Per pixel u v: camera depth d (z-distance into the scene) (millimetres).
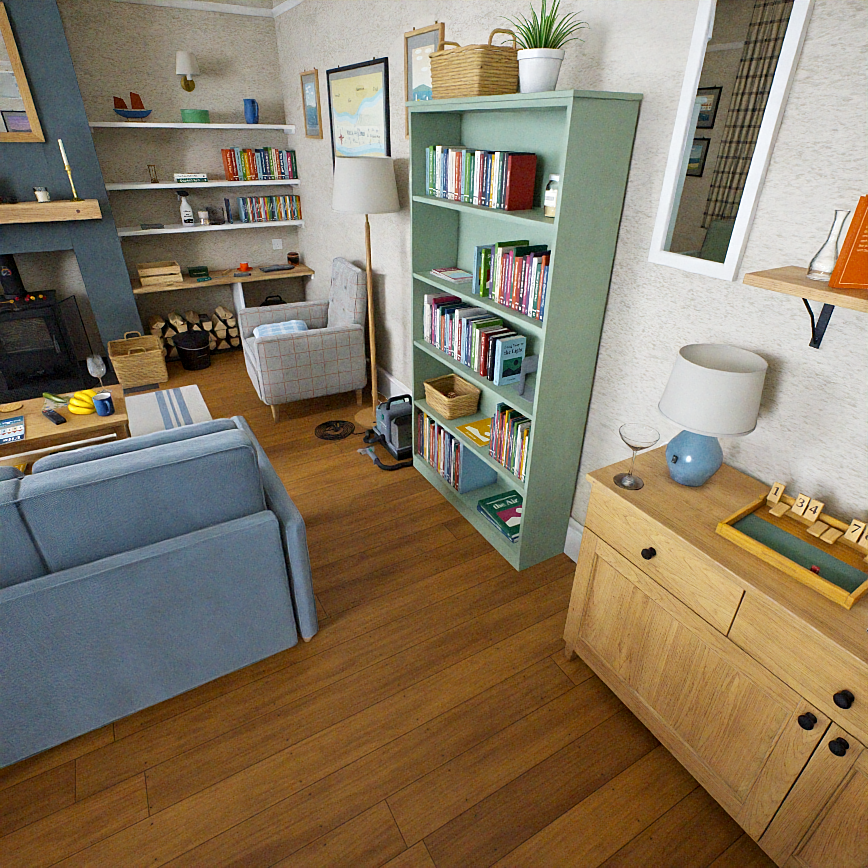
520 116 2065
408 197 3033
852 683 1093
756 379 1348
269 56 4259
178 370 4358
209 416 3657
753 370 1463
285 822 1528
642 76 1634
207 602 1681
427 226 2529
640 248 1786
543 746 1725
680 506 1482
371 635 2096
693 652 1451
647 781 1635
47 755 1684
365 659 2001
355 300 3516
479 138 2309
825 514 1364
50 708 1565
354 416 3693
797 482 1519
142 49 3864
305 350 3409
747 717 1348
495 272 2114
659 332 1799
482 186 2081
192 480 1619
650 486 1565
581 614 1836
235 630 1785
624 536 1565
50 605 1434
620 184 1742
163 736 1740
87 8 3635
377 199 2841
